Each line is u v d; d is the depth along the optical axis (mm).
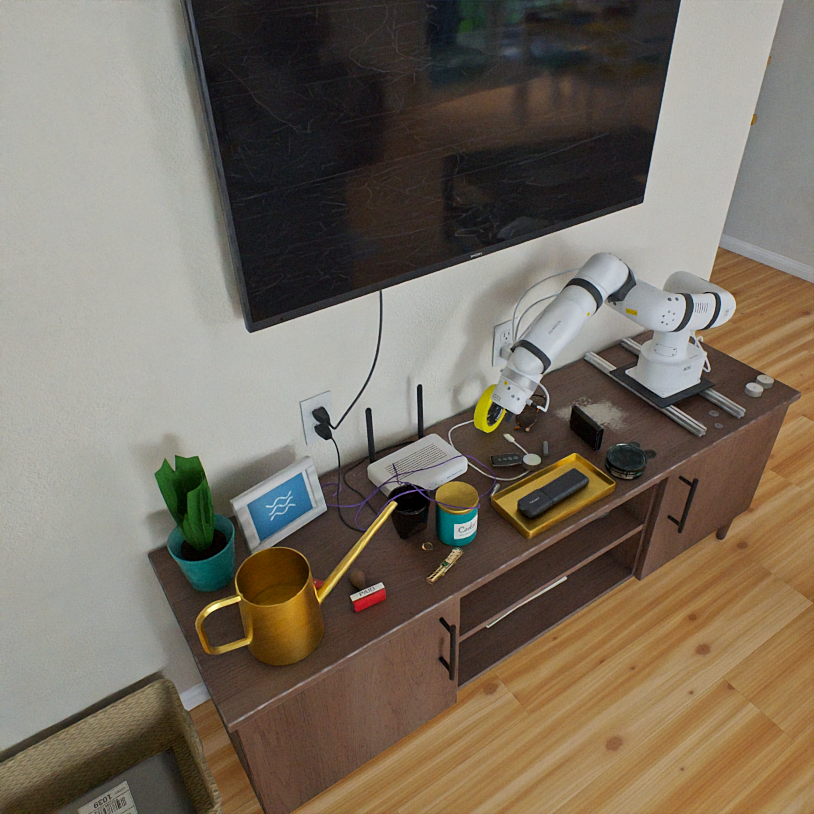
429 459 1474
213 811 1285
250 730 1114
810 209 3148
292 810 1331
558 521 1355
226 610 1224
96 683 1450
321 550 1327
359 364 1408
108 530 1271
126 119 944
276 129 995
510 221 1343
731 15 1496
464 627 1419
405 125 1108
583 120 1316
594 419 1618
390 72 1048
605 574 1743
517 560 1300
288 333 1272
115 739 1500
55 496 1175
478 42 1106
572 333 1334
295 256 1117
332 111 1028
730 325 2977
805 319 2996
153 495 1287
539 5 1134
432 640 1299
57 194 943
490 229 1325
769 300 3139
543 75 1210
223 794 1499
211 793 1354
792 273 3319
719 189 1797
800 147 3088
